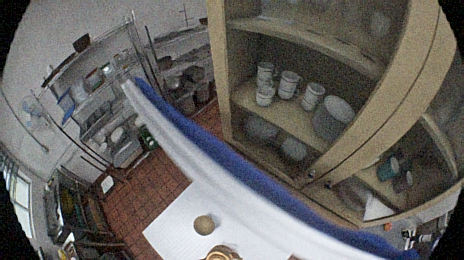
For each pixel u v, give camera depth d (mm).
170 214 727
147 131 1861
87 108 1016
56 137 654
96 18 623
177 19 1456
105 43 889
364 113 224
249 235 652
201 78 1944
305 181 572
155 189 1506
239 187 124
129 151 1471
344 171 361
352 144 291
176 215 734
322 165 429
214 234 659
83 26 542
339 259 62
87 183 1209
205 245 608
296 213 131
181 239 621
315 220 106
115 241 894
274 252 562
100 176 1433
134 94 243
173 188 1535
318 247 80
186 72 1871
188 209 761
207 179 131
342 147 324
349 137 289
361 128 248
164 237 615
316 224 112
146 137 1766
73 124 879
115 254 641
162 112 318
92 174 1289
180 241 611
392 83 136
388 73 135
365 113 222
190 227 682
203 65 2345
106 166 1135
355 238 93
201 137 198
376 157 239
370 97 197
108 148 1185
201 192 841
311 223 119
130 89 258
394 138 174
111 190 1288
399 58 99
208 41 2117
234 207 112
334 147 347
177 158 145
